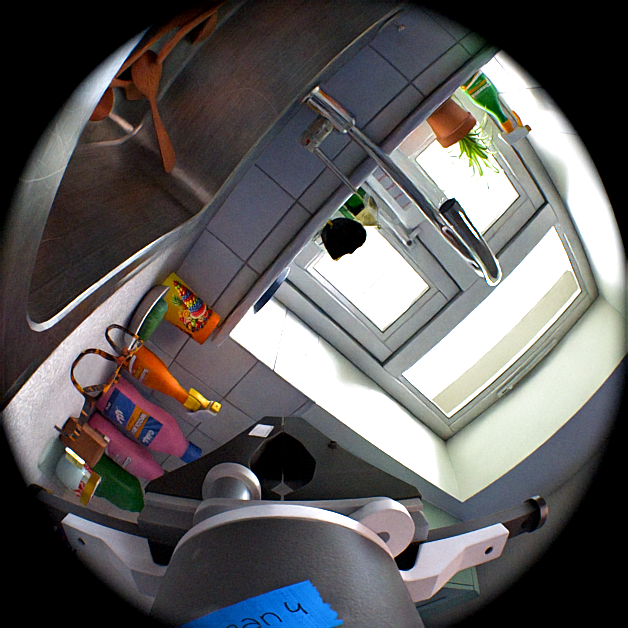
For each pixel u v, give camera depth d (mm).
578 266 864
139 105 339
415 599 60
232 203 573
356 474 103
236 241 606
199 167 428
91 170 286
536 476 931
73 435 290
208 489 78
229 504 64
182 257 576
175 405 807
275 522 53
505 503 1005
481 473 991
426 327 1011
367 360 1070
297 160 534
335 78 461
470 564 69
